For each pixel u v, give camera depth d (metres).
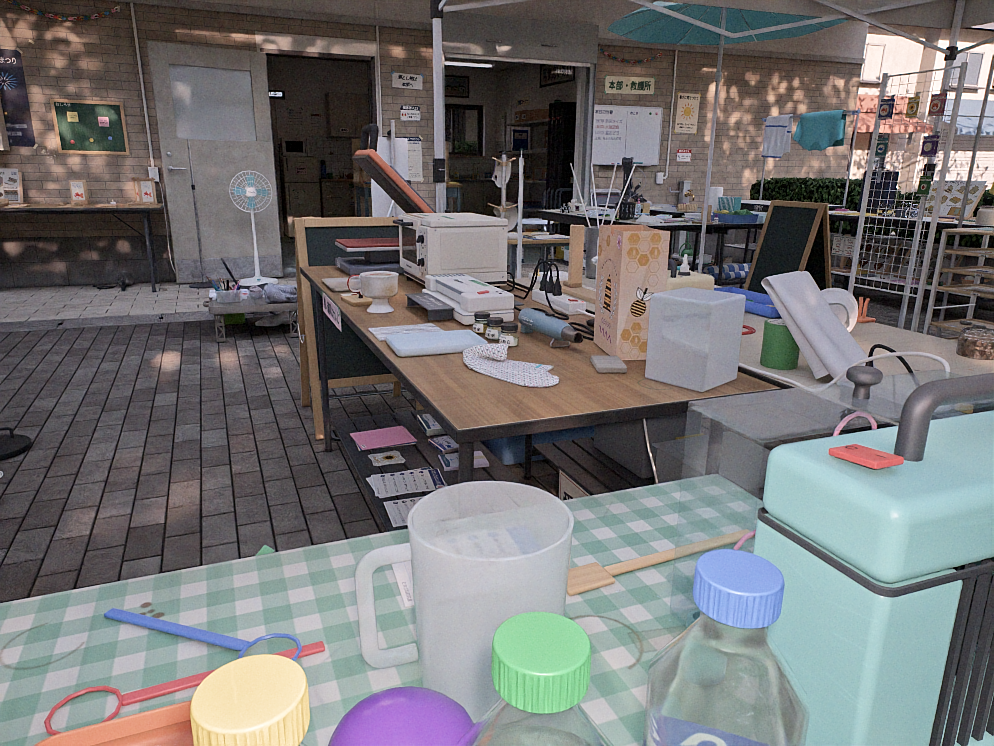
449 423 1.051
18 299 5.634
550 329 1.487
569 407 1.123
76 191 5.936
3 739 0.472
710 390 1.217
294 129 10.481
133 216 6.332
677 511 0.787
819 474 0.375
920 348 1.520
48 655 0.551
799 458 0.390
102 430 2.932
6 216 5.993
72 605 0.612
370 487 2.163
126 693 0.506
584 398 1.167
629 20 4.436
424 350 1.411
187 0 6.041
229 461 2.646
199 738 0.217
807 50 8.508
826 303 1.307
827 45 8.594
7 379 3.600
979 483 0.360
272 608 0.609
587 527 0.750
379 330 1.606
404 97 6.921
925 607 0.356
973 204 5.388
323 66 10.406
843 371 1.170
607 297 1.438
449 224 2.038
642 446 2.218
